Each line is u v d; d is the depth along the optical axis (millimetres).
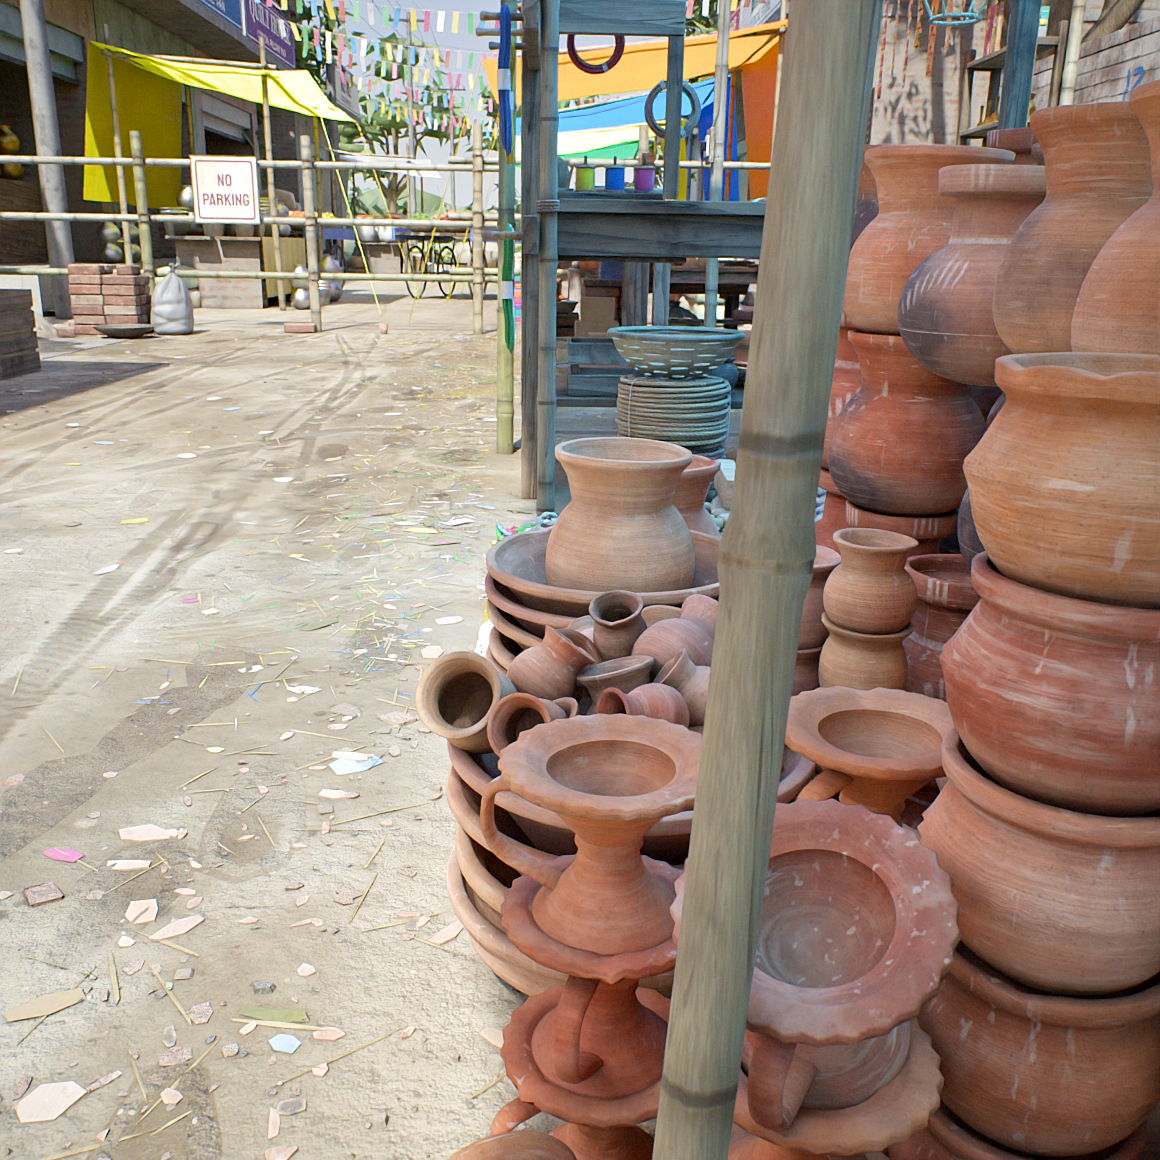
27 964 1070
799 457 449
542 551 1404
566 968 706
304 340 7900
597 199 2905
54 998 1021
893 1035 636
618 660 1014
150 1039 973
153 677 1778
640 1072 769
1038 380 545
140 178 8288
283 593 2217
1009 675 579
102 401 4775
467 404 4875
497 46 2655
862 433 1276
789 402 444
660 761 769
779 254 437
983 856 613
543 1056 786
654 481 1225
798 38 422
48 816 1345
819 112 421
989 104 5110
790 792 903
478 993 1041
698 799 494
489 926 949
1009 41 2800
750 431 453
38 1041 970
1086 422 535
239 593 2213
